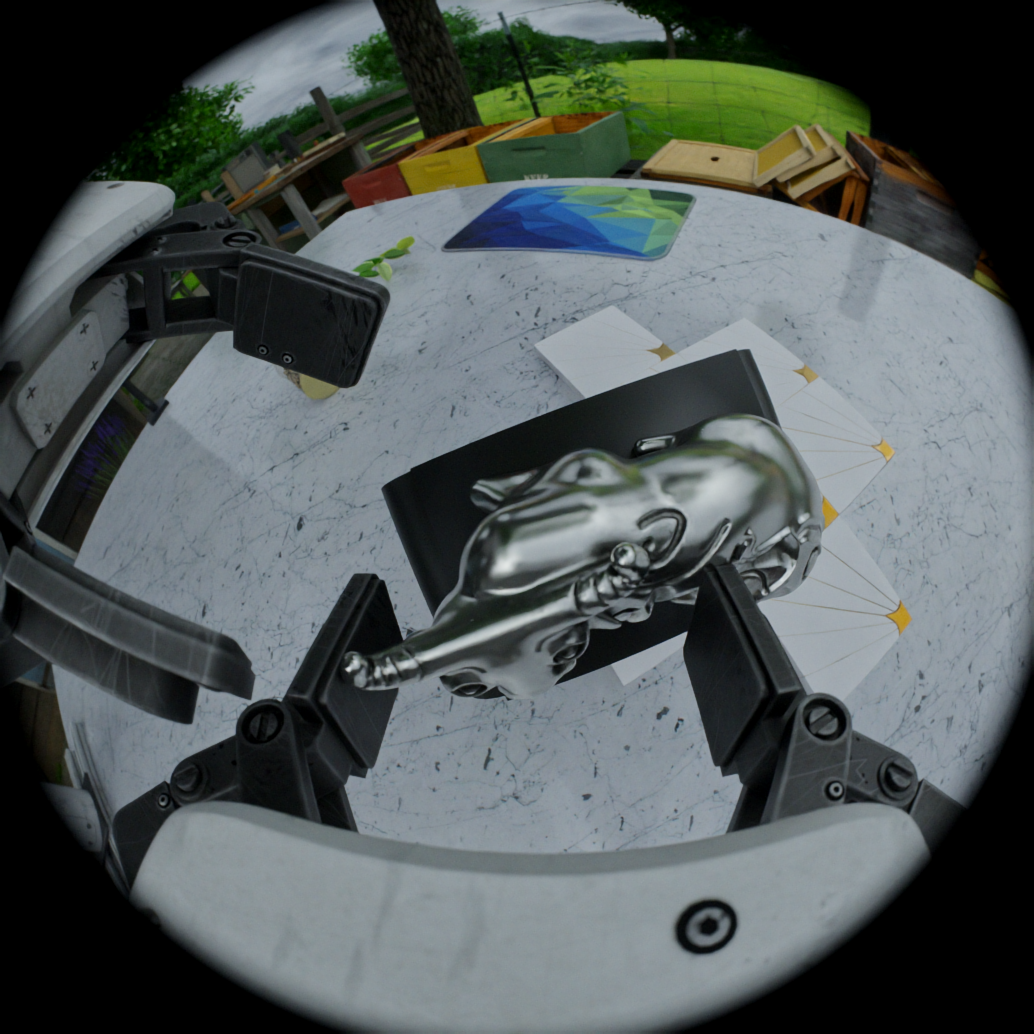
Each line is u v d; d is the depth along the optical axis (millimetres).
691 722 187
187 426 508
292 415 406
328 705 64
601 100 1169
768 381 254
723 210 397
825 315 278
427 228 562
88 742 295
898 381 229
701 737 181
